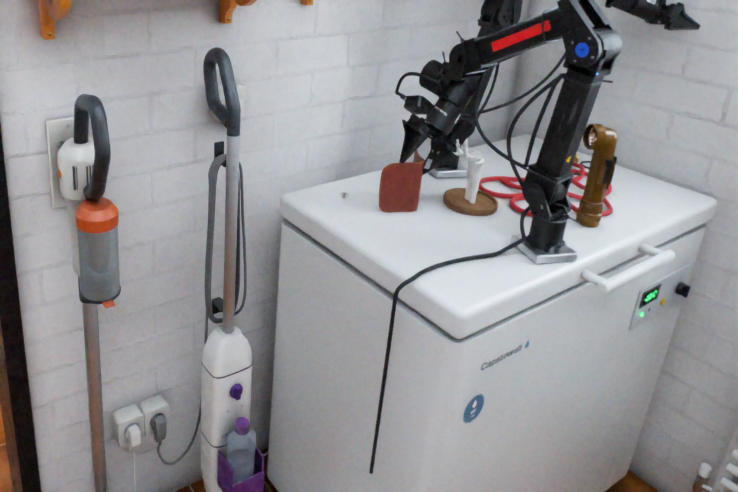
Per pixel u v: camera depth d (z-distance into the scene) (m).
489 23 1.458
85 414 1.513
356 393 1.320
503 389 1.191
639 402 1.607
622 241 1.266
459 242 1.255
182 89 1.375
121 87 1.302
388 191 1.359
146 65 1.315
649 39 1.594
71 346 1.434
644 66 1.616
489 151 1.741
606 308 1.318
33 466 1.469
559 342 1.252
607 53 1.042
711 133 1.500
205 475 1.543
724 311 1.530
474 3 1.759
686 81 1.532
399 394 1.200
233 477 1.429
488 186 1.516
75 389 1.476
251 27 1.415
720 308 1.537
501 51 1.195
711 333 1.564
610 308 1.328
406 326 1.155
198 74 1.384
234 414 1.466
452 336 1.063
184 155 1.430
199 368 1.656
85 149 1.173
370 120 1.692
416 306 1.124
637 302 1.388
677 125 1.566
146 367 1.564
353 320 1.292
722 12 1.440
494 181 1.544
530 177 1.183
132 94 1.319
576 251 1.223
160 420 1.557
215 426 1.456
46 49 1.200
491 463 1.265
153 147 1.383
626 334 1.419
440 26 1.718
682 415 1.655
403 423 1.202
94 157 1.091
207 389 1.447
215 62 1.293
